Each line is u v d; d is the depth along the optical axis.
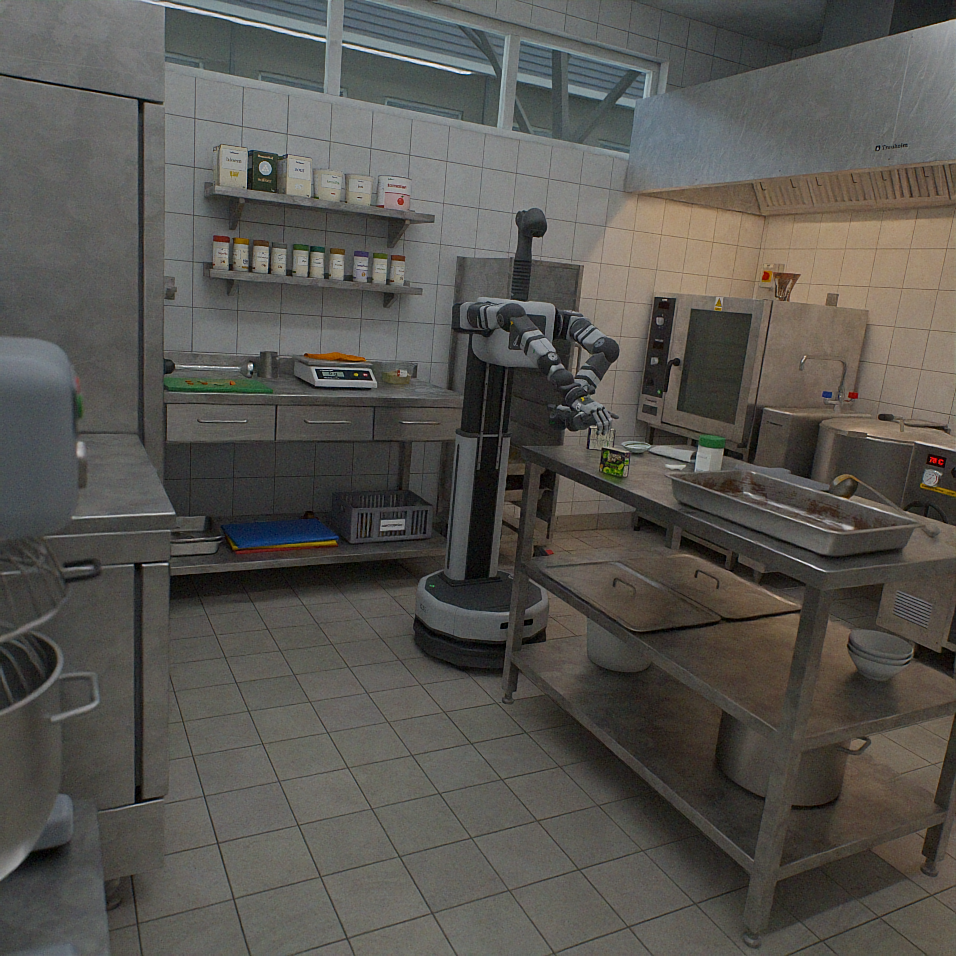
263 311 3.825
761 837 1.783
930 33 2.962
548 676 2.596
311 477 4.126
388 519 3.749
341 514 3.794
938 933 1.921
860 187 4.303
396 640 3.222
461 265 4.153
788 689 1.708
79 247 2.139
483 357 2.899
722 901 1.960
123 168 2.141
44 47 2.003
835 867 2.120
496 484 3.165
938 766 2.659
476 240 4.228
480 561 3.215
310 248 3.780
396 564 4.088
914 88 3.021
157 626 1.635
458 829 2.133
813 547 1.714
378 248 4.003
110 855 1.702
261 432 3.256
